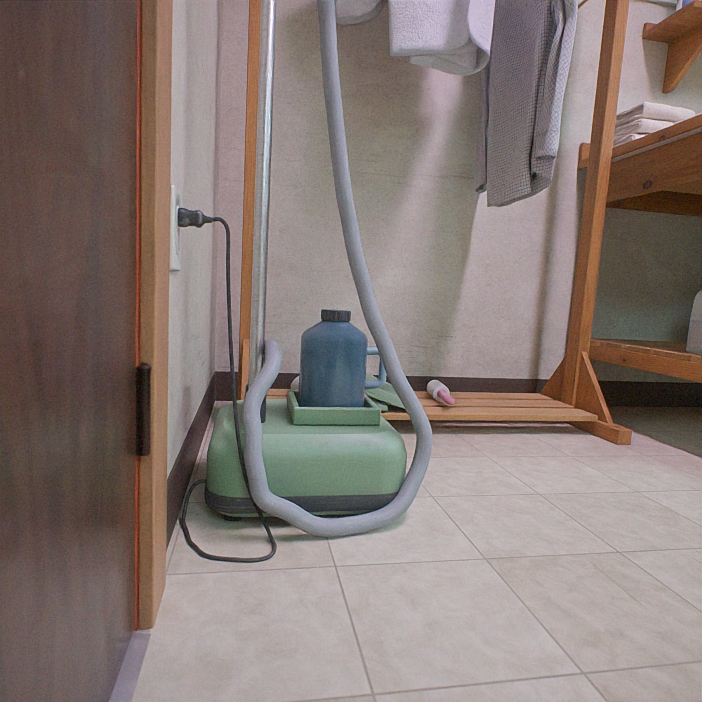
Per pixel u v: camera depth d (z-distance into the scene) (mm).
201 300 1151
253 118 1328
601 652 565
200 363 1175
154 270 512
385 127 1669
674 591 696
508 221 1793
